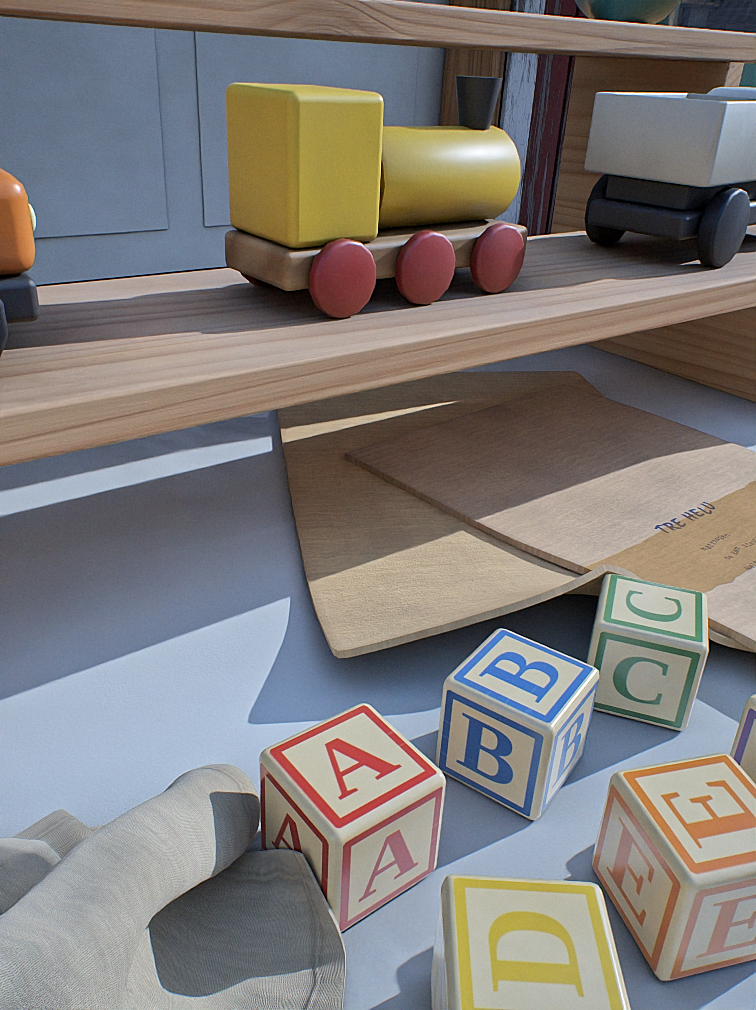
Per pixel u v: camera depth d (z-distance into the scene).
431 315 0.369
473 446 0.529
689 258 0.507
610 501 0.470
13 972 0.172
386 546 0.423
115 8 0.354
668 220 0.464
